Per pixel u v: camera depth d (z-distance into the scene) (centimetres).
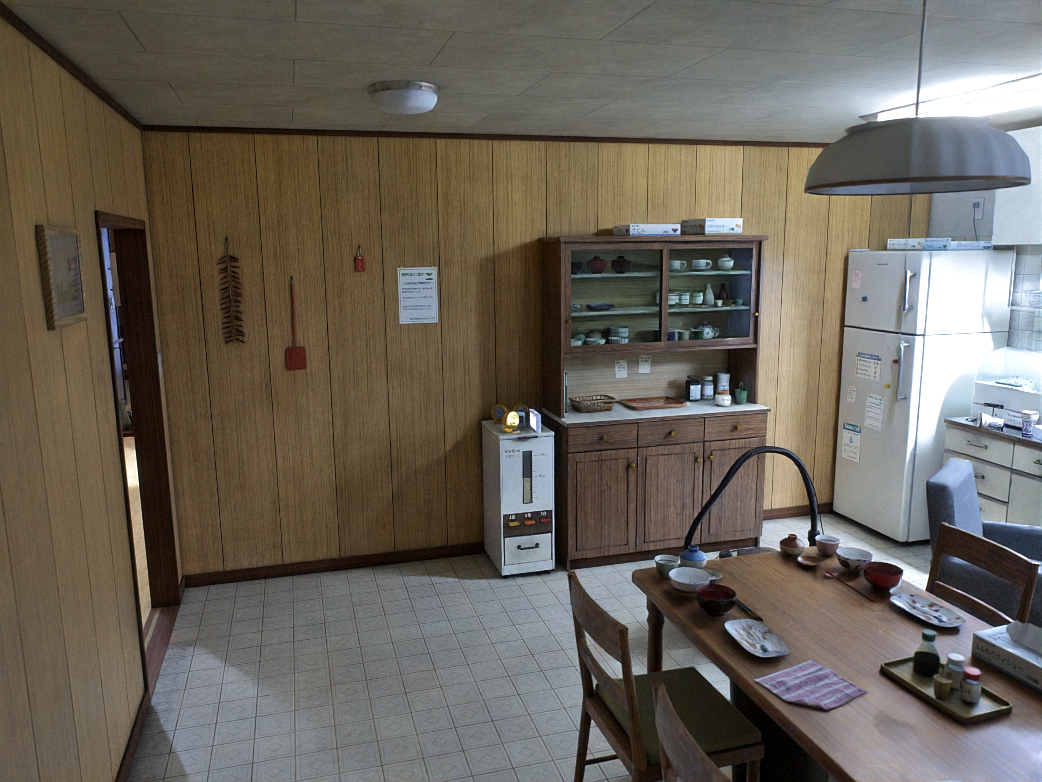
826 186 186.3
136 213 370.0
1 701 175.3
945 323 461.2
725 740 223.3
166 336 414.0
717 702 241.4
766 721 248.0
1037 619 279.3
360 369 444.2
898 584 249.9
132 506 580.6
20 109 213.4
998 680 199.9
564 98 338.7
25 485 199.1
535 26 228.5
